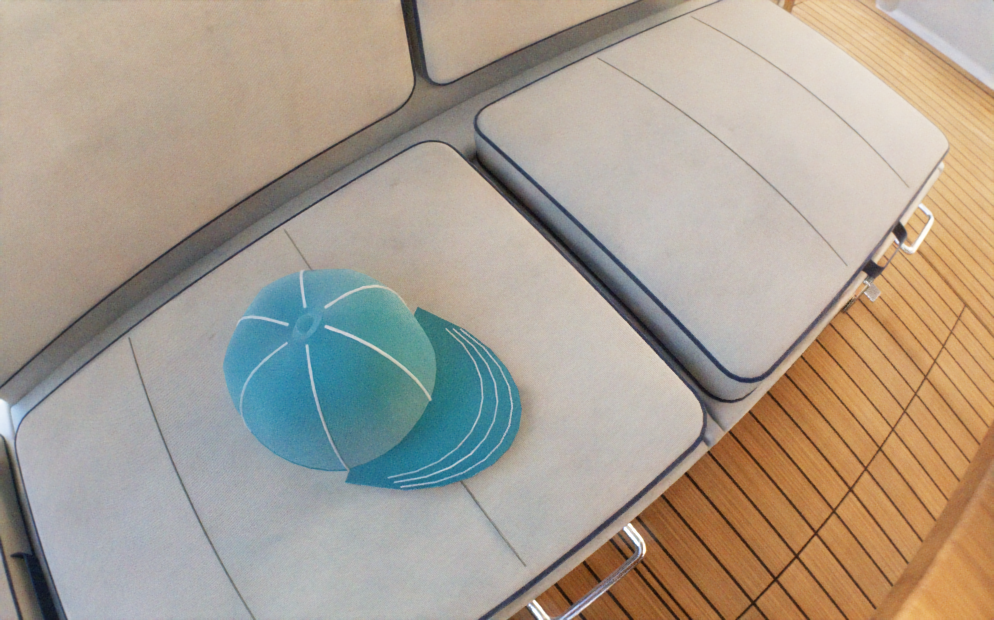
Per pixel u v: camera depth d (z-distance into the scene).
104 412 0.474
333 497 0.428
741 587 0.778
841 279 0.506
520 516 0.421
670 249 0.526
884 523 0.790
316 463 0.423
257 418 0.401
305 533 0.416
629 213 0.548
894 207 0.546
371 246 0.541
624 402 0.459
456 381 0.449
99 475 0.442
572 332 0.491
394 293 0.442
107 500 0.430
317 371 0.369
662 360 0.481
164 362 0.497
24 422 0.479
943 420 0.862
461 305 0.504
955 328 0.952
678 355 0.528
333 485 0.432
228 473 0.438
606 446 0.443
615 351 0.482
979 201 1.117
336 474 0.436
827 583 0.758
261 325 0.405
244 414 0.420
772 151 0.574
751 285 0.502
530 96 0.639
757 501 0.842
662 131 0.592
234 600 0.390
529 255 0.533
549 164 0.586
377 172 0.596
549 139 0.600
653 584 0.797
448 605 0.394
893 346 0.948
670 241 0.530
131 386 0.487
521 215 0.562
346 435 0.392
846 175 0.561
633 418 0.453
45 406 0.486
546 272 0.523
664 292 0.509
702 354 0.490
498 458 0.423
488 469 0.436
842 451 0.864
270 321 0.404
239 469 0.440
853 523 0.800
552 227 0.605
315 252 0.545
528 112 0.624
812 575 0.770
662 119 0.601
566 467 0.436
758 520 0.827
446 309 0.502
